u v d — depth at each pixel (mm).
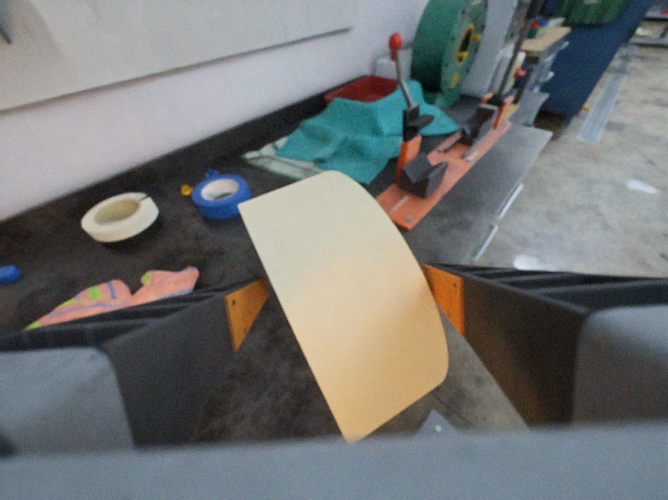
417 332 91
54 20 437
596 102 3233
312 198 105
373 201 100
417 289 91
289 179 666
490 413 1065
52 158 521
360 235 92
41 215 532
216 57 641
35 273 481
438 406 1089
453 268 85
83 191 564
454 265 93
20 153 487
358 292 86
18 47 423
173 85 615
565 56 2504
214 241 522
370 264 89
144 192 649
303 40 811
